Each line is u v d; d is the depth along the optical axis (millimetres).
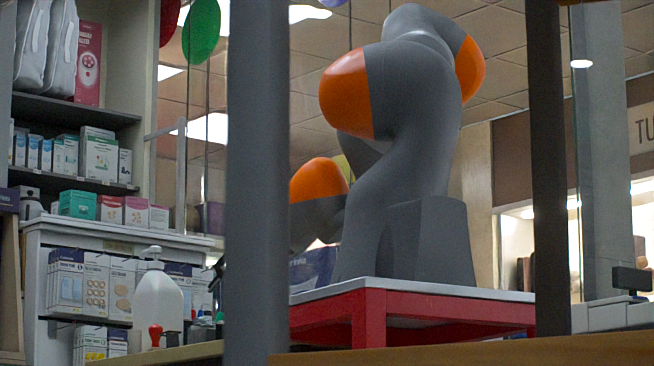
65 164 6019
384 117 2480
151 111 6218
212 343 2794
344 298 2258
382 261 2391
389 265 2387
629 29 7634
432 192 2441
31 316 4568
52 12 6121
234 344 656
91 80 6138
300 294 2367
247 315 656
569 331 1096
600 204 4167
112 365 3072
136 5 6389
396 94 2462
